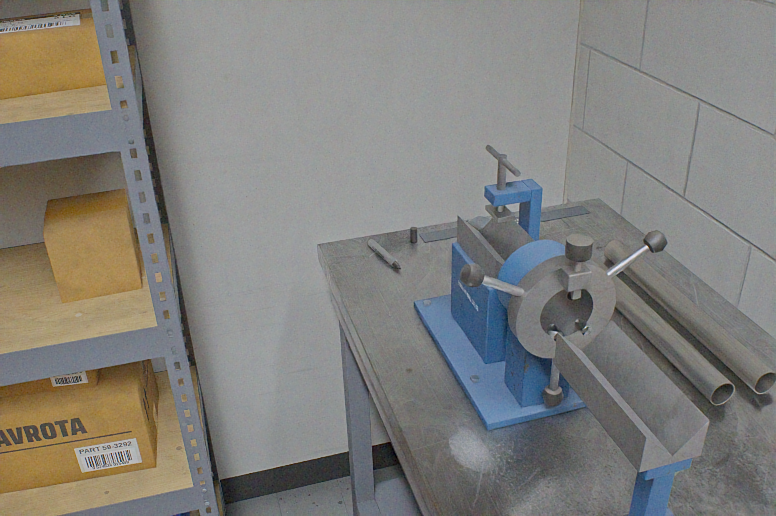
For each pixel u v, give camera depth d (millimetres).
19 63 1202
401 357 1278
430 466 1059
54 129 1135
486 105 1805
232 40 1569
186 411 1746
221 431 2043
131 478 1567
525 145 1887
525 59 1776
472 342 1272
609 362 958
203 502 1567
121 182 1645
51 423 1478
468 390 1177
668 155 1532
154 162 1627
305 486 2224
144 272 1512
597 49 1721
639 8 1540
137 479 1564
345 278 1506
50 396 1490
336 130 1729
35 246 1623
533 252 1052
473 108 1799
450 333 1310
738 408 1138
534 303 1001
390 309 1405
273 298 1892
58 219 1390
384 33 1653
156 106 1589
